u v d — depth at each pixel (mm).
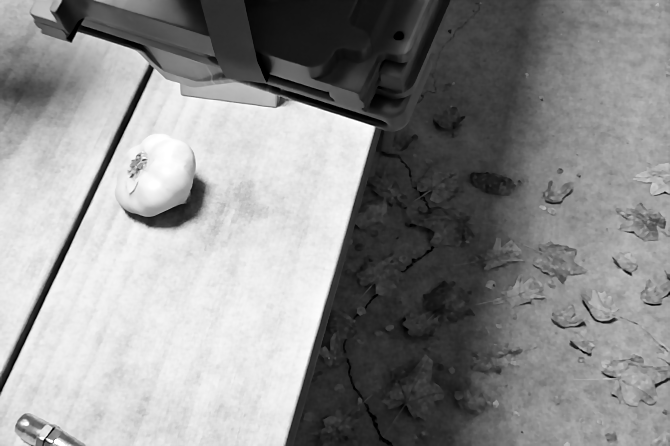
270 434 574
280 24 271
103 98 707
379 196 1725
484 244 1682
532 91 1884
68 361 592
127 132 691
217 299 621
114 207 655
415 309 1603
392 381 1522
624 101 1884
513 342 1580
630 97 1891
